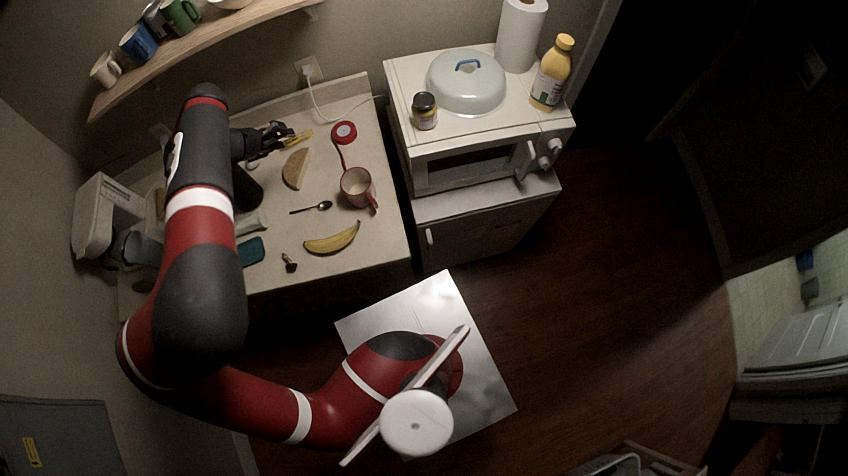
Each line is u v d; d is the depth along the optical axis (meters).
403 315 0.961
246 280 0.928
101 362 0.772
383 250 0.927
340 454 1.562
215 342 0.253
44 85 0.410
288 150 1.038
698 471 0.695
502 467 1.487
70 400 0.498
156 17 0.466
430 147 0.782
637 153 1.933
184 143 0.350
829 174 0.460
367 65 0.996
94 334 0.781
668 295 1.661
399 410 0.334
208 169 0.338
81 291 0.764
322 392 0.572
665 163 1.902
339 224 0.956
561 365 1.623
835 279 0.869
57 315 0.599
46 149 0.591
